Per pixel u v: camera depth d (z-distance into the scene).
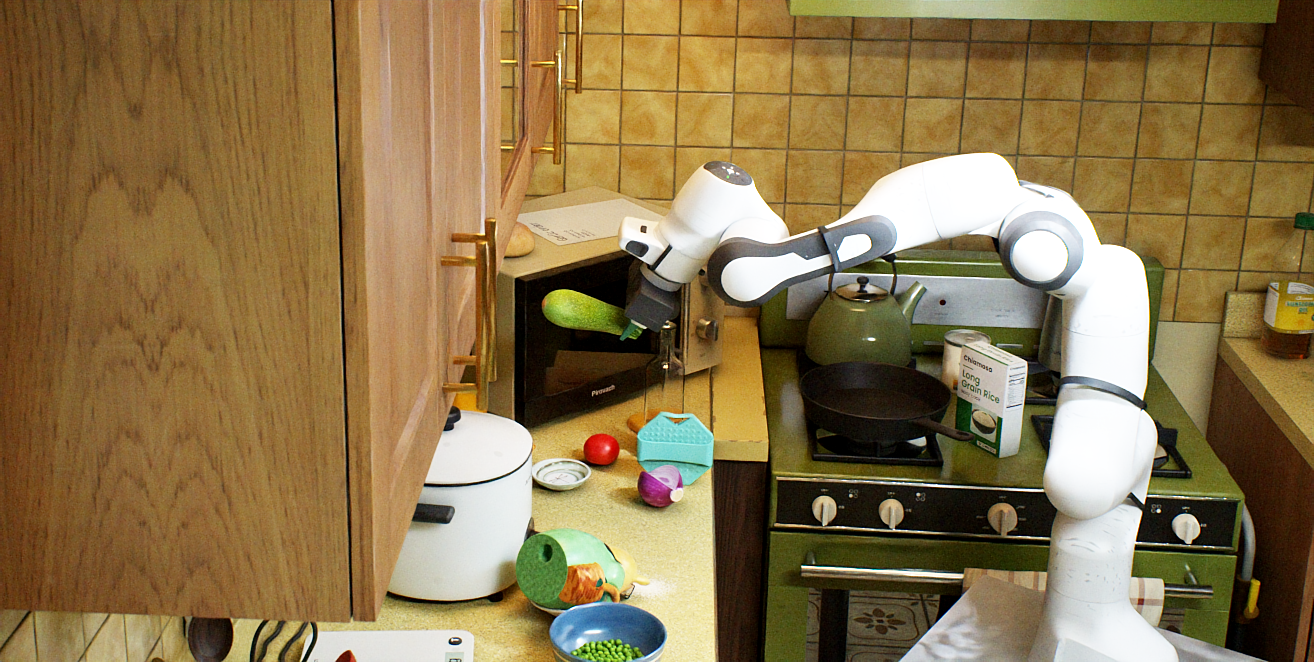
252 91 1.178
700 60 3.307
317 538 1.283
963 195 2.274
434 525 2.290
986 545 2.853
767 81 3.310
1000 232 2.296
